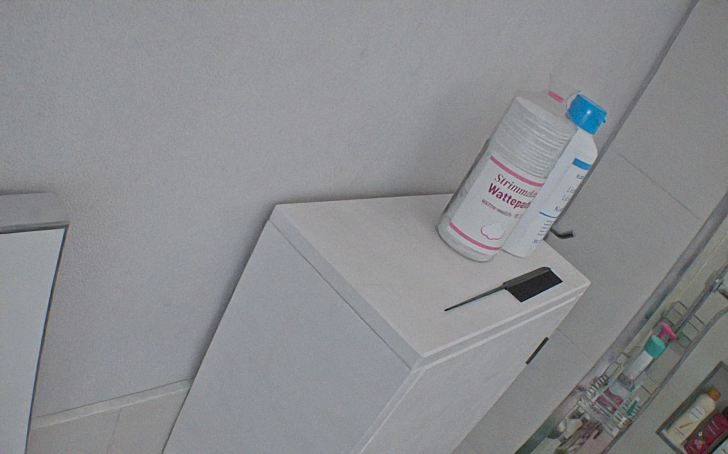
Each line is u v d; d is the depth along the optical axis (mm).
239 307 526
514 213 541
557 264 657
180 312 519
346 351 454
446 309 469
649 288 943
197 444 590
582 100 560
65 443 507
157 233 439
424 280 495
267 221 495
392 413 458
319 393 476
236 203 477
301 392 488
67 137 334
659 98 905
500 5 531
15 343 349
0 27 263
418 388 458
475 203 542
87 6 290
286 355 495
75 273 407
